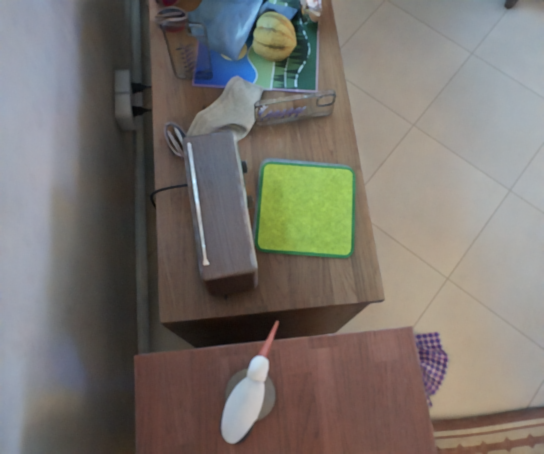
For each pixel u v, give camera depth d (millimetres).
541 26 1950
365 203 996
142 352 1439
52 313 858
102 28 1388
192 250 960
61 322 894
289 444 670
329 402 687
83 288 1028
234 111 1050
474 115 1820
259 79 1080
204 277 792
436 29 1938
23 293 757
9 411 682
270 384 682
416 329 1572
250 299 932
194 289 936
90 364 1027
